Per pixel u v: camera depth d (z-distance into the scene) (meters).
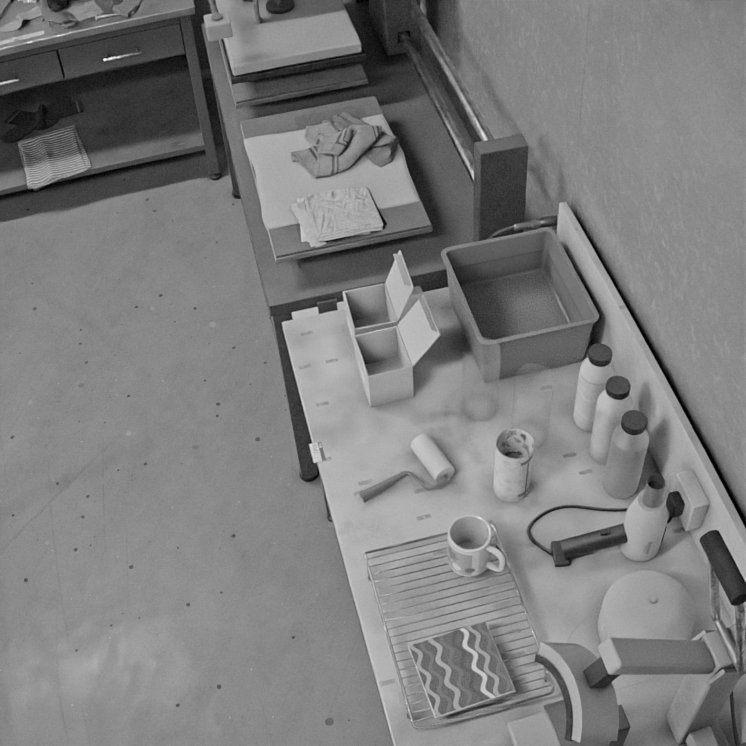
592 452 2.193
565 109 2.360
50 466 3.262
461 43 3.101
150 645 2.840
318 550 3.022
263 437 3.300
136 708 2.716
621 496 2.125
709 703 1.611
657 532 1.952
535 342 2.278
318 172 2.781
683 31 1.694
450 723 1.840
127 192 4.141
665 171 1.909
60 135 4.109
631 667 1.404
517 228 2.535
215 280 3.776
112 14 3.528
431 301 2.531
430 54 3.523
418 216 2.656
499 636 1.950
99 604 2.931
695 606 1.963
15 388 3.486
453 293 2.446
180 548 3.045
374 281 2.643
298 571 2.979
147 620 2.892
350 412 2.321
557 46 2.309
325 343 2.459
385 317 2.499
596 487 2.158
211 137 4.001
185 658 2.811
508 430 2.083
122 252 3.905
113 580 2.982
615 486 2.107
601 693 1.453
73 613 2.913
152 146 4.035
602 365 2.103
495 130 2.966
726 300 1.781
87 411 3.404
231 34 2.858
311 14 3.120
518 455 2.144
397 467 2.218
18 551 3.057
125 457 3.273
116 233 3.979
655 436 2.156
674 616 1.833
